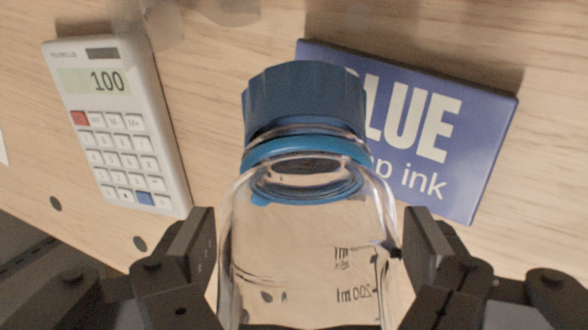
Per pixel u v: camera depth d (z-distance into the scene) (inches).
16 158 19.42
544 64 8.19
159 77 13.13
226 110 12.40
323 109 6.91
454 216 9.67
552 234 9.42
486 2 8.22
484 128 8.59
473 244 10.42
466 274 4.62
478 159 8.89
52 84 15.86
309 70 7.19
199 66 12.21
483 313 4.64
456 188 9.38
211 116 12.77
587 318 3.96
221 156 13.25
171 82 12.98
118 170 15.05
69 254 44.70
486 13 8.30
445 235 5.84
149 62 12.72
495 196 9.68
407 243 6.29
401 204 10.92
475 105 8.49
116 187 15.65
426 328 3.57
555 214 9.22
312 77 7.13
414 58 9.29
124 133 13.98
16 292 40.77
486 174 8.94
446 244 5.29
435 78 8.66
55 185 18.75
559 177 8.88
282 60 10.85
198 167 13.94
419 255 5.61
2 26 15.87
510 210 9.65
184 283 4.55
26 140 18.36
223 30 11.33
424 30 8.96
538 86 8.39
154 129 13.20
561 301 4.19
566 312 4.04
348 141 6.81
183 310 3.87
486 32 8.43
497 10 8.19
